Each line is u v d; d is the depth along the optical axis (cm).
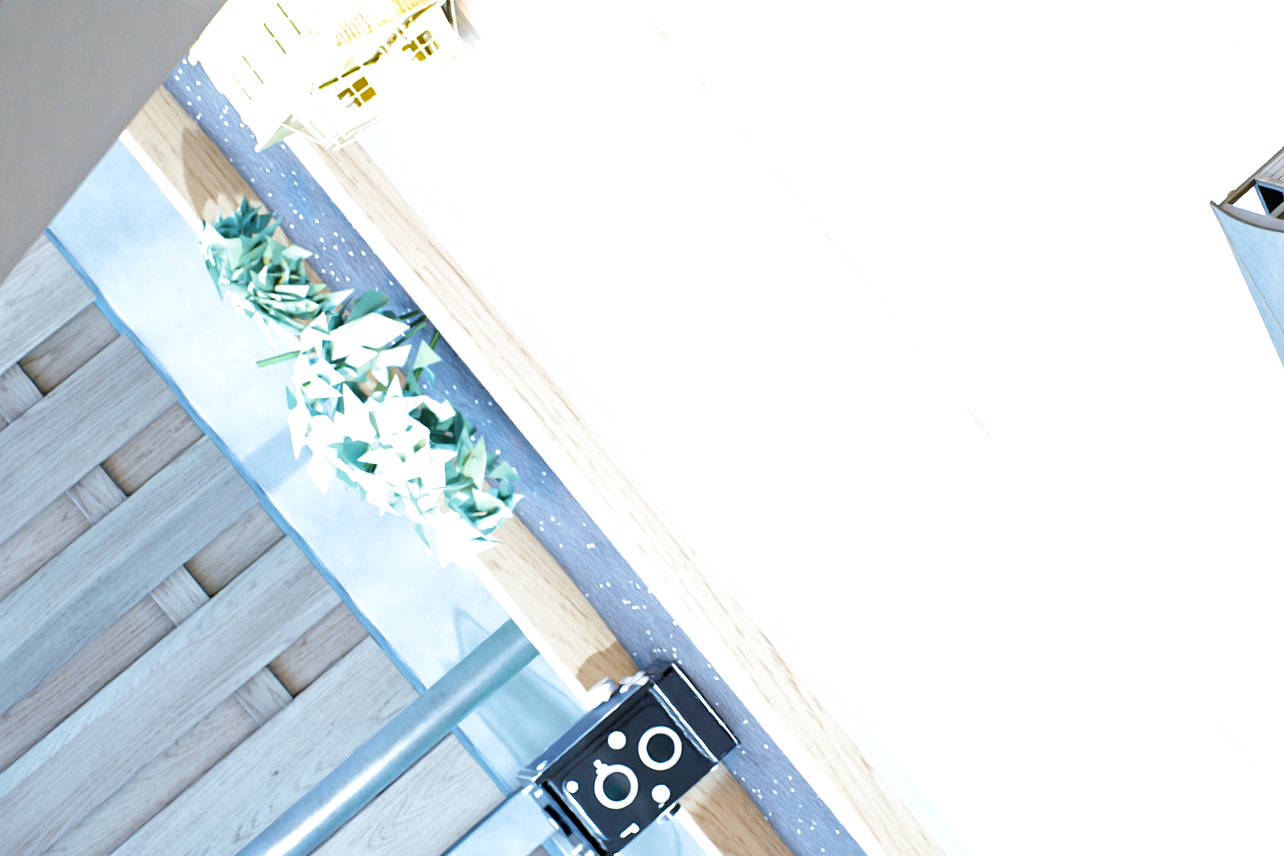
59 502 459.5
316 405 195.5
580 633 221.9
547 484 207.0
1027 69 39.2
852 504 58.2
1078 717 55.8
